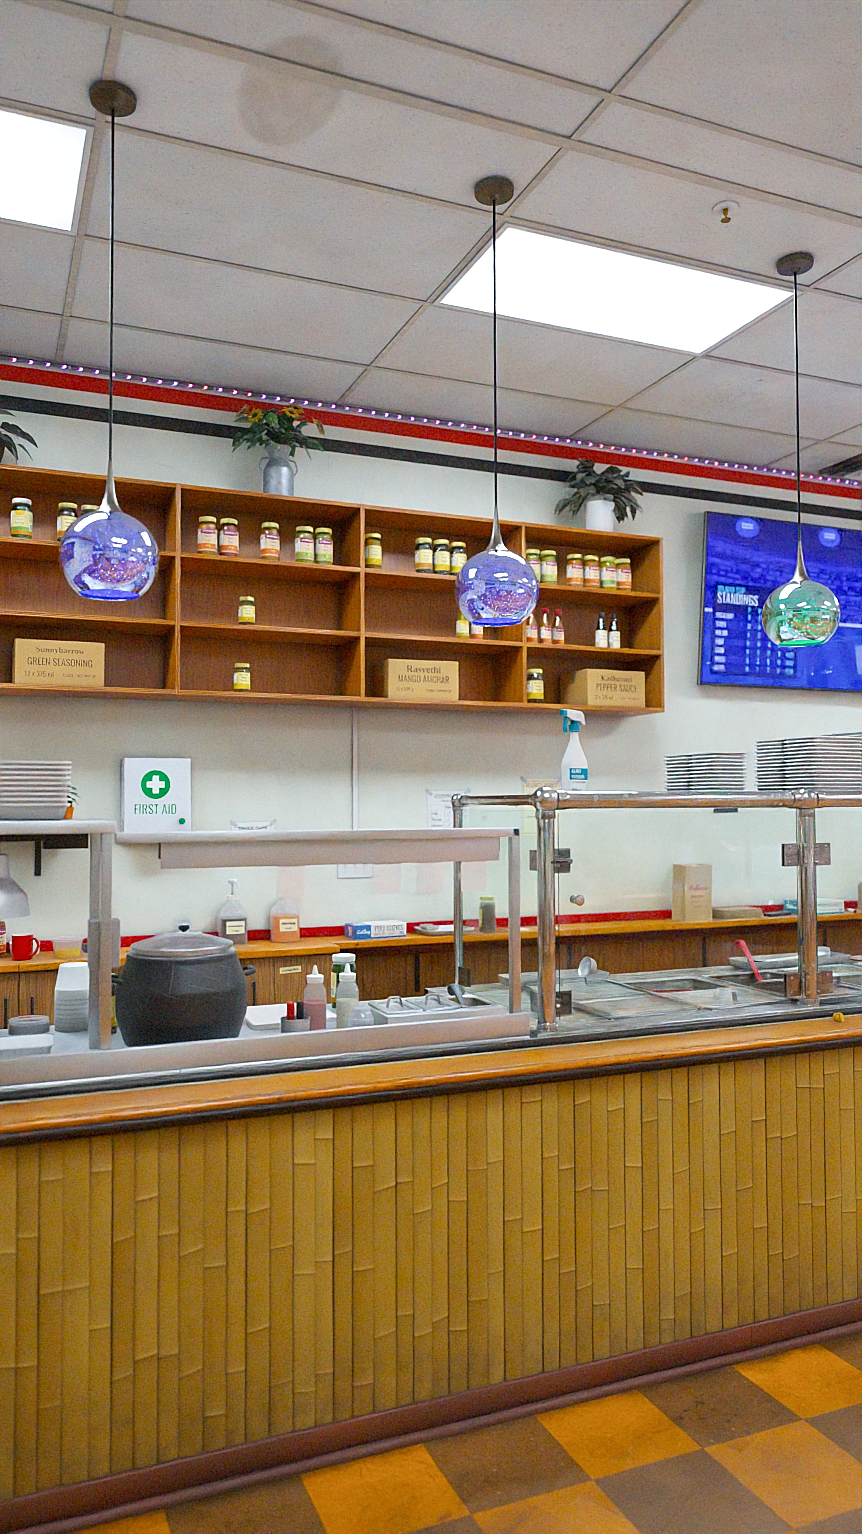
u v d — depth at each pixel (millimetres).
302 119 2835
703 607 5463
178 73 2656
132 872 4430
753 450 5504
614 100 2754
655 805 3091
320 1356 2472
